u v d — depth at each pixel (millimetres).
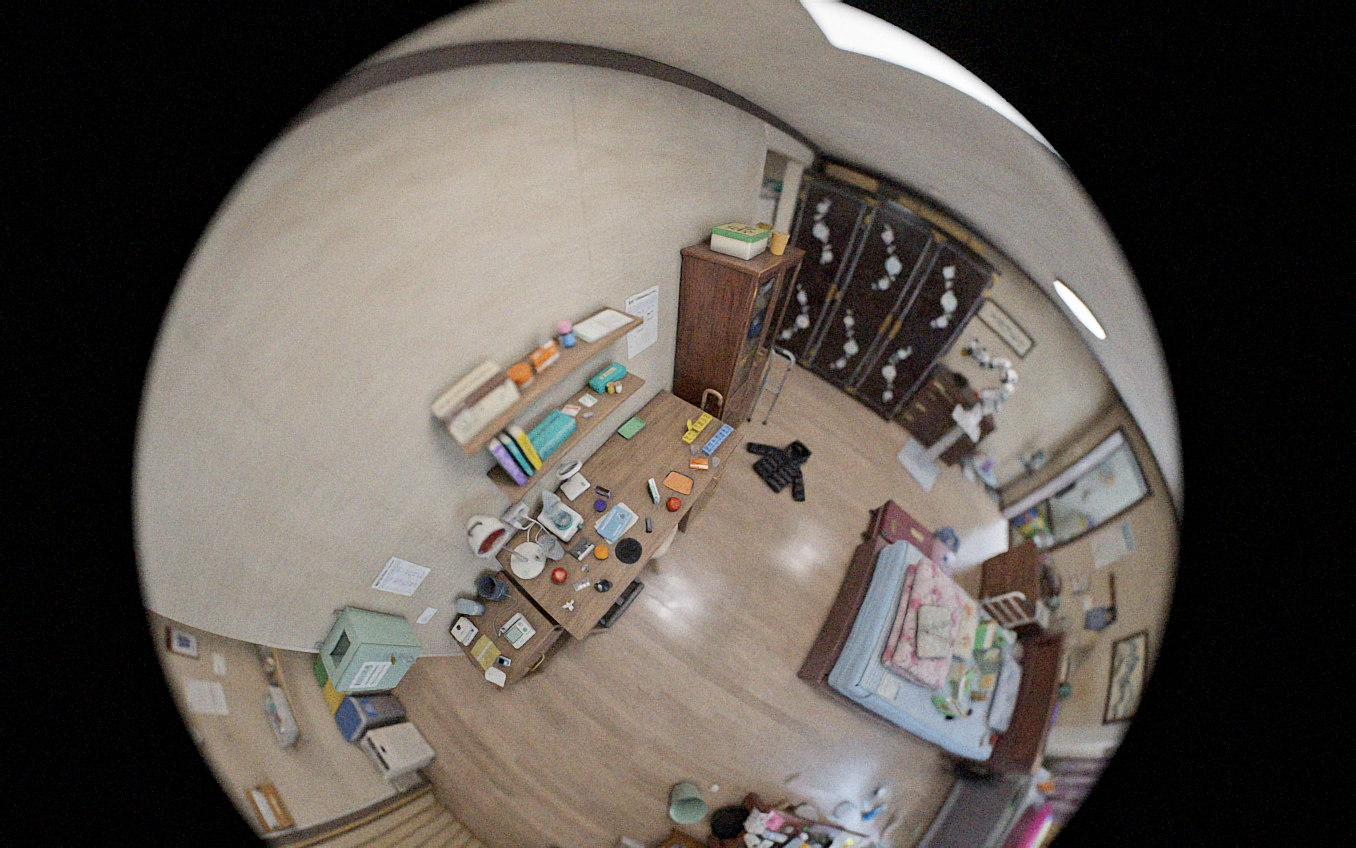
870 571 1594
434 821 747
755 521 2050
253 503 212
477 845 780
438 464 692
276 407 217
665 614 1758
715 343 1259
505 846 861
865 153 607
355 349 331
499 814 1010
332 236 149
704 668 1599
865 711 1178
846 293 1883
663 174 591
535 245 524
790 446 2268
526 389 674
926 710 915
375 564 611
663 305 1127
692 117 427
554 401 978
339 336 284
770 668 1583
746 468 2254
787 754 1292
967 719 805
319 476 368
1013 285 811
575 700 1489
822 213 1425
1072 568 723
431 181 223
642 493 1321
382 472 534
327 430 351
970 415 1542
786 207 1519
